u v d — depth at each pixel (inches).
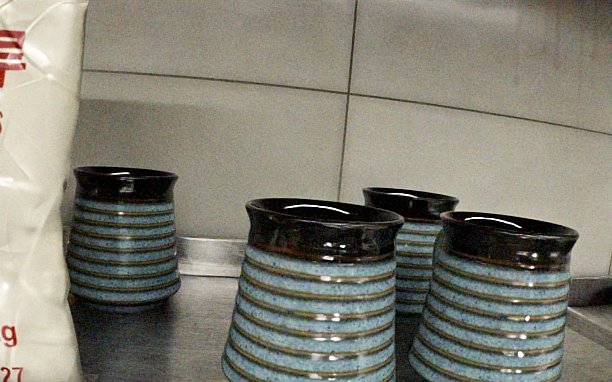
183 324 14.11
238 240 19.54
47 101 8.34
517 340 9.63
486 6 20.59
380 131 20.38
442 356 10.42
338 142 20.14
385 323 9.73
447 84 20.65
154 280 14.44
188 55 18.82
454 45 20.53
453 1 20.32
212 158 19.40
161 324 13.89
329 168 20.19
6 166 8.13
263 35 19.20
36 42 8.20
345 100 20.01
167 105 18.89
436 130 20.78
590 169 22.36
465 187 21.27
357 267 9.23
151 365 11.21
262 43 19.23
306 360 9.06
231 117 19.35
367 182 20.51
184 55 18.79
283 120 19.69
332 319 9.09
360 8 19.71
